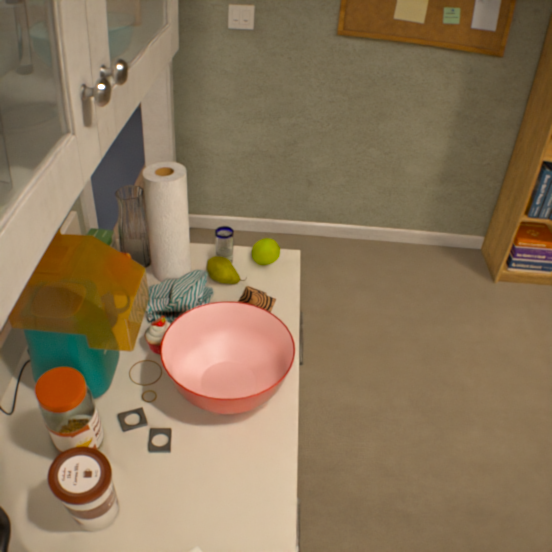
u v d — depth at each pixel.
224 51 2.379
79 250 0.888
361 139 2.660
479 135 2.606
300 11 2.244
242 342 1.113
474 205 2.885
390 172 2.778
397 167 2.756
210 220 3.003
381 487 1.877
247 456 0.941
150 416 0.991
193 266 1.339
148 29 0.843
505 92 2.441
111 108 0.687
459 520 1.777
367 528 1.749
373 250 2.980
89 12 0.554
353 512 1.795
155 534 0.811
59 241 0.900
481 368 2.350
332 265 2.853
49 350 0.920
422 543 1.708
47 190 0.513
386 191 2.855
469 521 1.774
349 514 1.789
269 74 2.451
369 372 2.302
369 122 2.596
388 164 2.747
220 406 0.923
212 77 2.466
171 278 1.276
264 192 2.887
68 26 0.504
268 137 2.672
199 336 1.095
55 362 0.936
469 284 2.807
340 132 2.640
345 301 2.642
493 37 2.251
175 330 1.039
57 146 0.541
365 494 1.853
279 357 1.064
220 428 0.983
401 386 2.251
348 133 2.641
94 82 0.608
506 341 2.491
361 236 3.042
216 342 1.109
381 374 2.297
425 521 1.774
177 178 1.117
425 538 1.723
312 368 2.302
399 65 2.392
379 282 2.770
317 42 2.339
